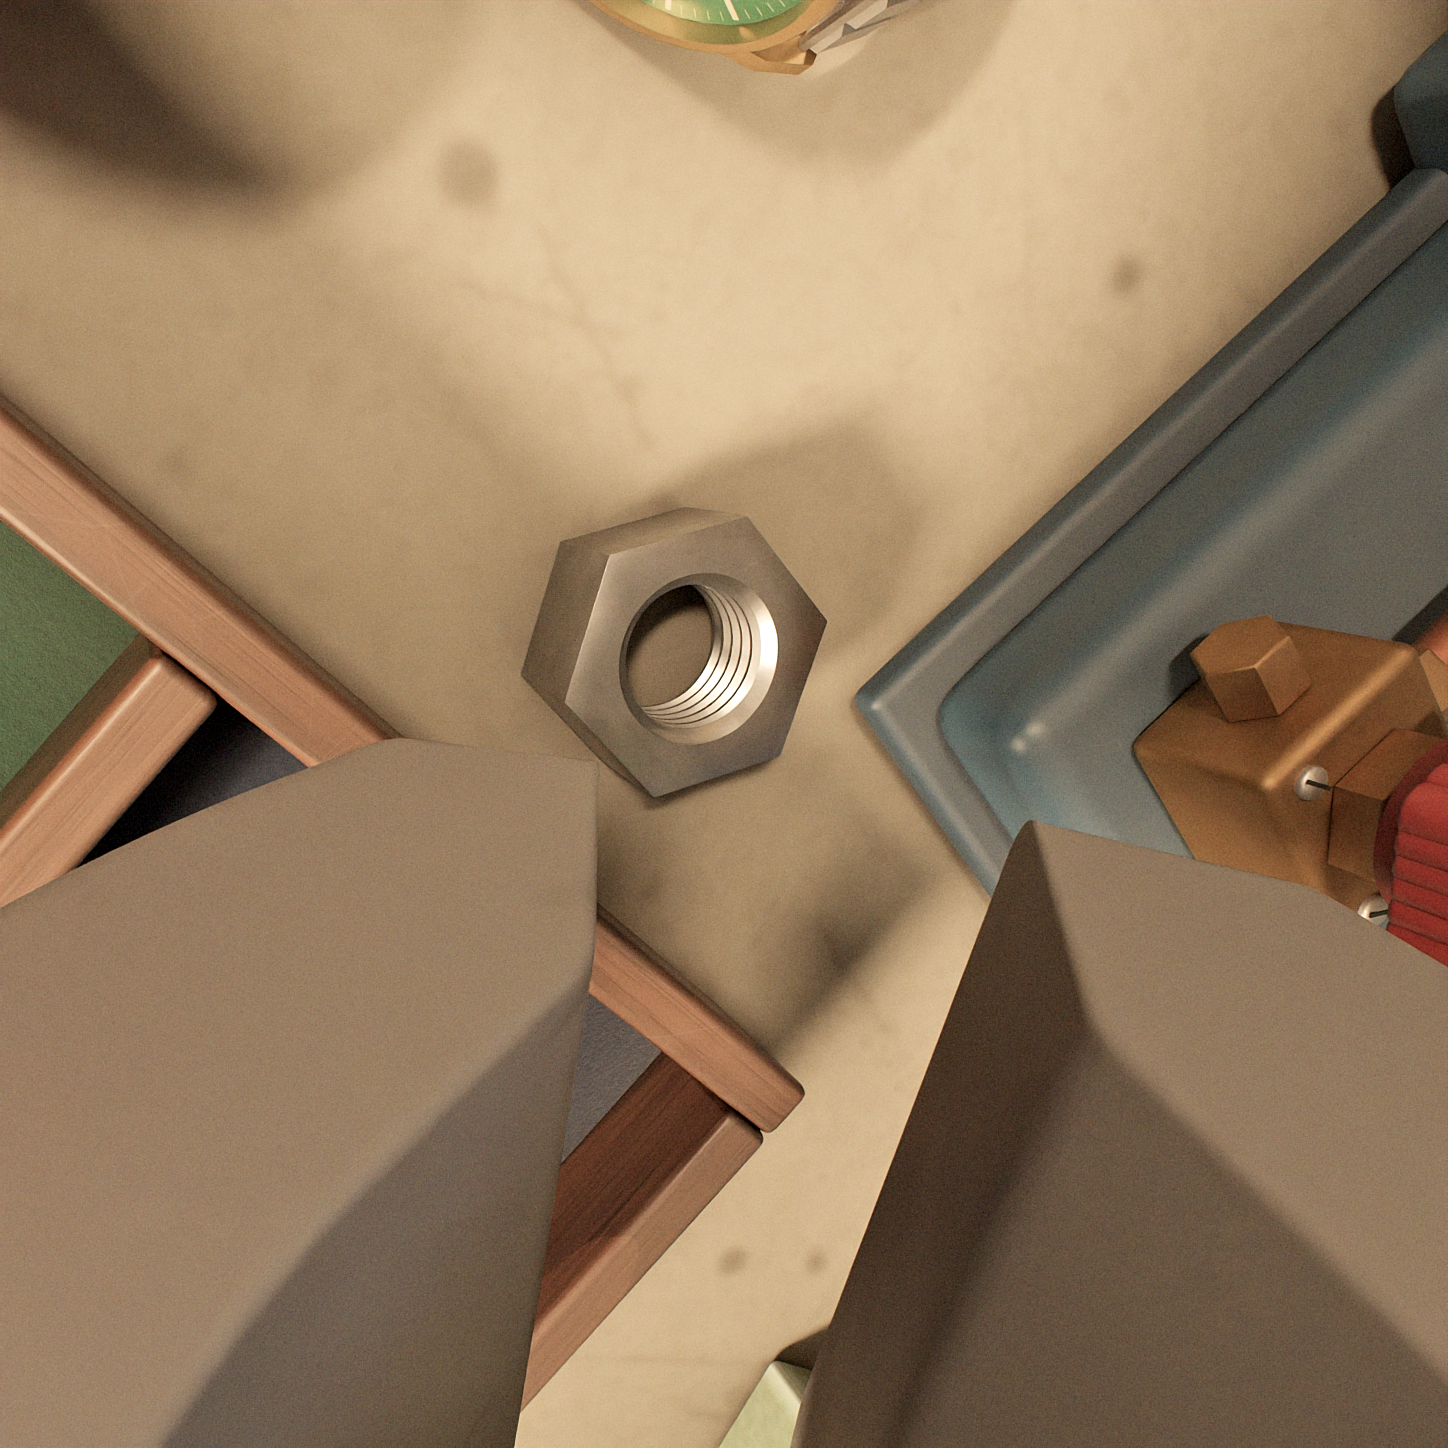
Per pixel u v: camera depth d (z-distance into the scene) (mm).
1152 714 150
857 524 163
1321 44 163
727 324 150
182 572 114
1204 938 53
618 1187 160
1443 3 167
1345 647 138
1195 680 150
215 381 134
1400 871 122
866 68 146
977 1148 57
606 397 148
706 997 169
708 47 131
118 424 132
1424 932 121
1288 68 163
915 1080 196
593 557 141
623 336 146
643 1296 192
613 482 151
